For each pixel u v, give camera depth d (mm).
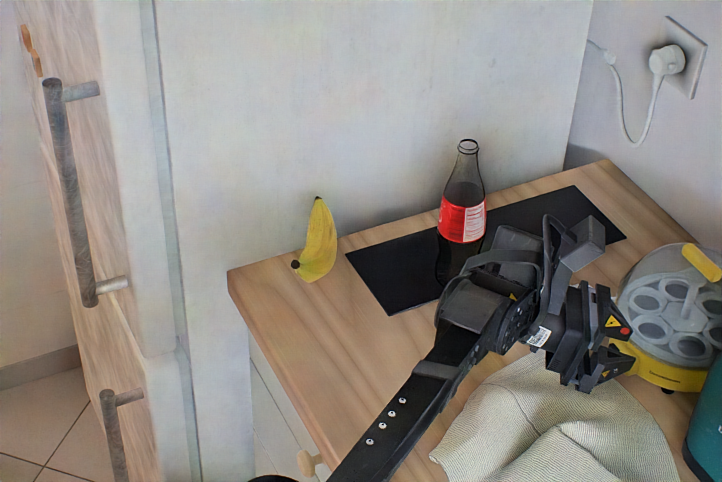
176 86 1271
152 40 1232
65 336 2427
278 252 1507
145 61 1242
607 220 1523
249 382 1642
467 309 1097
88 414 2389
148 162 1318
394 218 1570
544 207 1540
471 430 1190
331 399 1266
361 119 1430
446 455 1169
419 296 1396
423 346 1334
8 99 2020
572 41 1518
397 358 1318
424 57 1415
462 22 1408
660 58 1411
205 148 1344
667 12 1439
